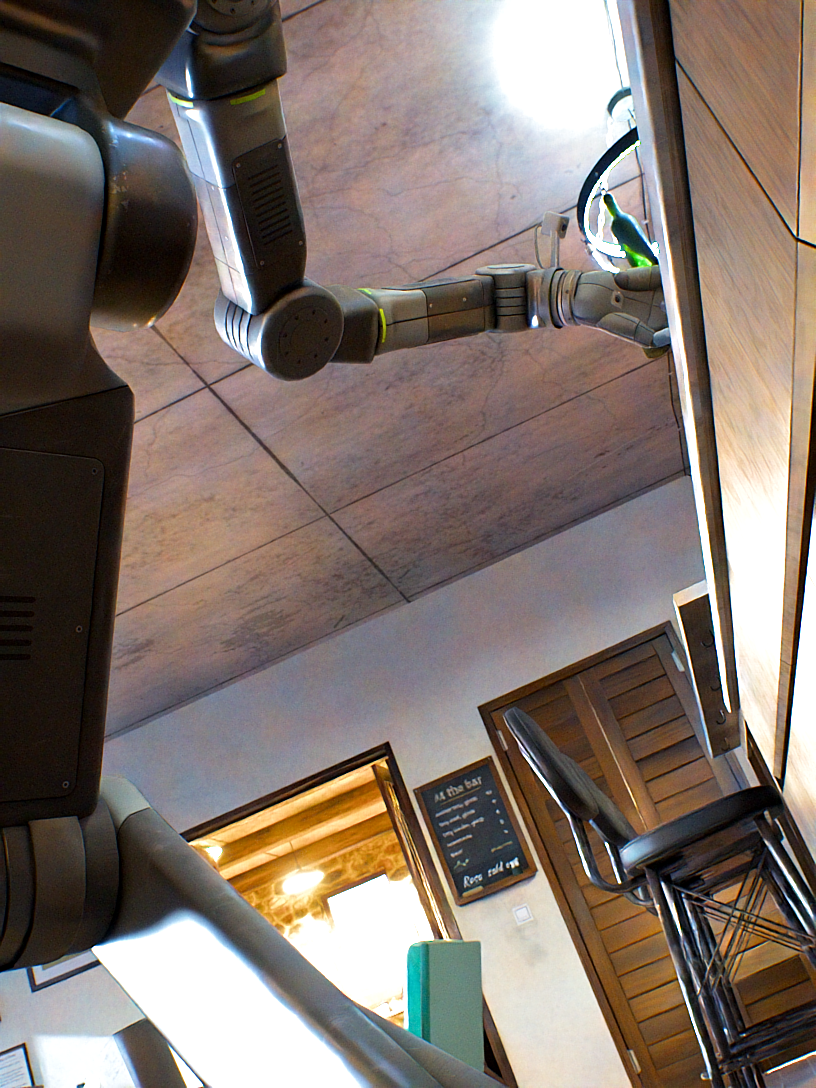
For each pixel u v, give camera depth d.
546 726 6.037
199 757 6.467
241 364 4.078
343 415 4.592
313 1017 0.583
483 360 4.607
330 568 5.727
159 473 4.480
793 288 0.688
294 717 6.401
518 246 4.055
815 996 5.288
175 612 5.542
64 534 0.671
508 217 3.899
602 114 3.619
